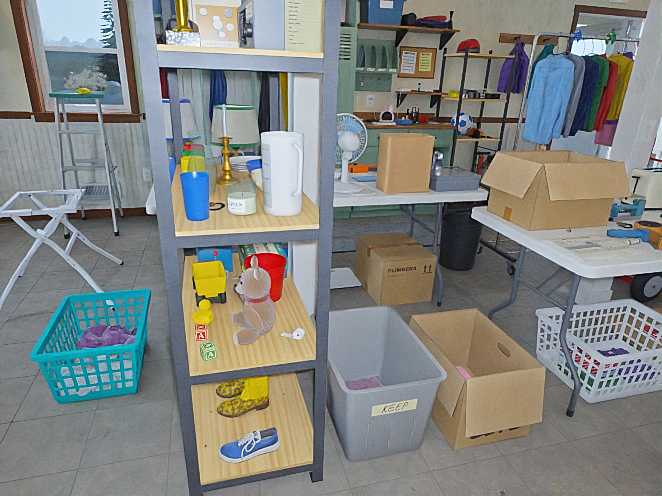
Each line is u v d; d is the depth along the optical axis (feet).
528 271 10.949
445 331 6.782
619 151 8.259
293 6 5.690
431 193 7.964
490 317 7.864
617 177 6.051
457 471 5.279
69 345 7.391
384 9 12.833
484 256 11.785
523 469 5.340
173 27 3.617
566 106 9.521
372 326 6.642
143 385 6.521
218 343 4.585
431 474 5.227
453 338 6.880
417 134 8.082
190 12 4.418
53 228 8.053
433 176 8.110
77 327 7.285
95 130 11.830
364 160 13.761
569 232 6.140
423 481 5.132
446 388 5.517
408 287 9.006
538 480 5.199
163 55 3.130
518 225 6.327
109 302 8.417
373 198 7.601
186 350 4.021
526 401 5.458
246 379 5.493
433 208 15.330
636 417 6.246
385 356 6.716
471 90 14.451
